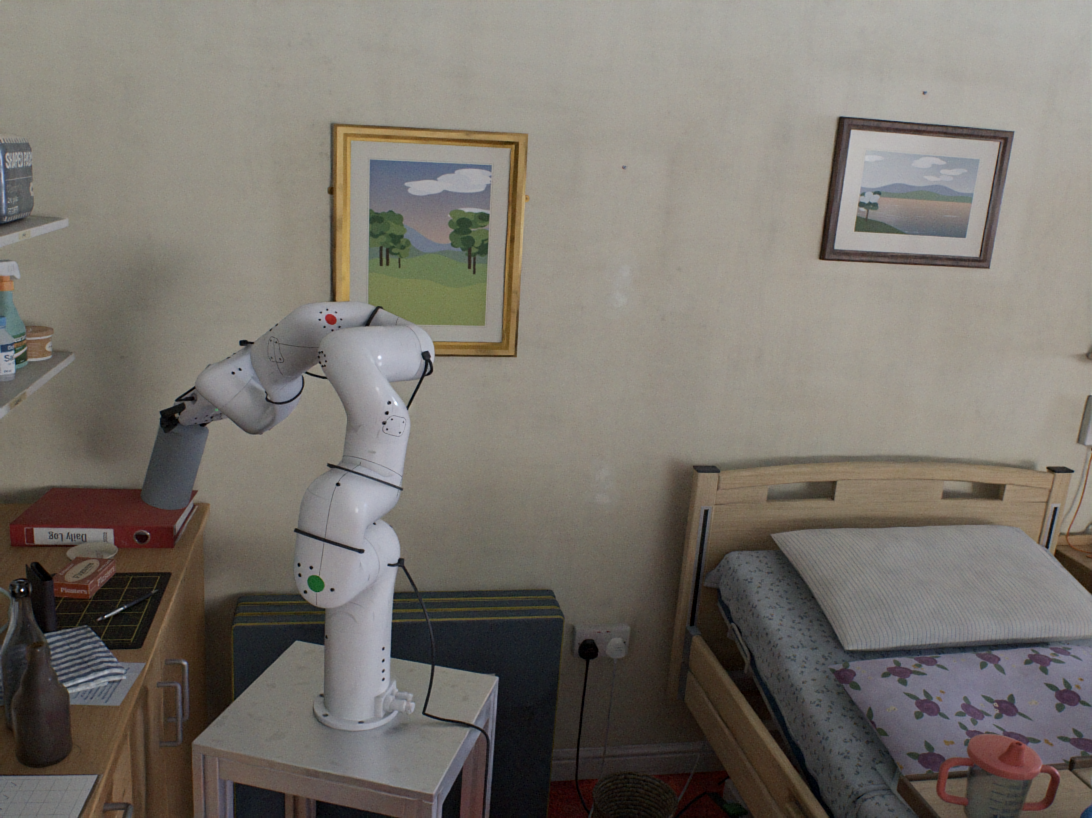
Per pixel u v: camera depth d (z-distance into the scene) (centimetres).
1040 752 176.8
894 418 256.3
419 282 223.4
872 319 247.5
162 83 203.3
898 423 256.9
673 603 259.0
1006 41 234.4
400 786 128.8
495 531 244.1
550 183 223.6
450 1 209.3
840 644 210.9
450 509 240.4
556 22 214.4
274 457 228.9
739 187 232.0
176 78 203.5
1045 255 251.7
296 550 129.9
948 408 258.5
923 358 253.1
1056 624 212.3
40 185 204.1
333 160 213.6
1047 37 236.0
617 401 240.8
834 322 245.8
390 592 140.1
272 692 148.6
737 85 225.4
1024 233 248.9
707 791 237.0
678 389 242.9
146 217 209.7
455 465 237.6
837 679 193.9
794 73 227.1
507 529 244.6
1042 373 261.0
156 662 172.2
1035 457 267.7
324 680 143.3
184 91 204.4
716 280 237.1
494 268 225.7
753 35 223.0
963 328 253.0
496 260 225.2
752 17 221.8
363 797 130.7
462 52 212.5
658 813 231.8
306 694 148.7
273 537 234.0
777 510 244.8
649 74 221.1
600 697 262.6
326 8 205.2
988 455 264.7
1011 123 240.2
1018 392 261.2
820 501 246.4
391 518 238.2
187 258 213.5
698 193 230.5
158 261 212.6
